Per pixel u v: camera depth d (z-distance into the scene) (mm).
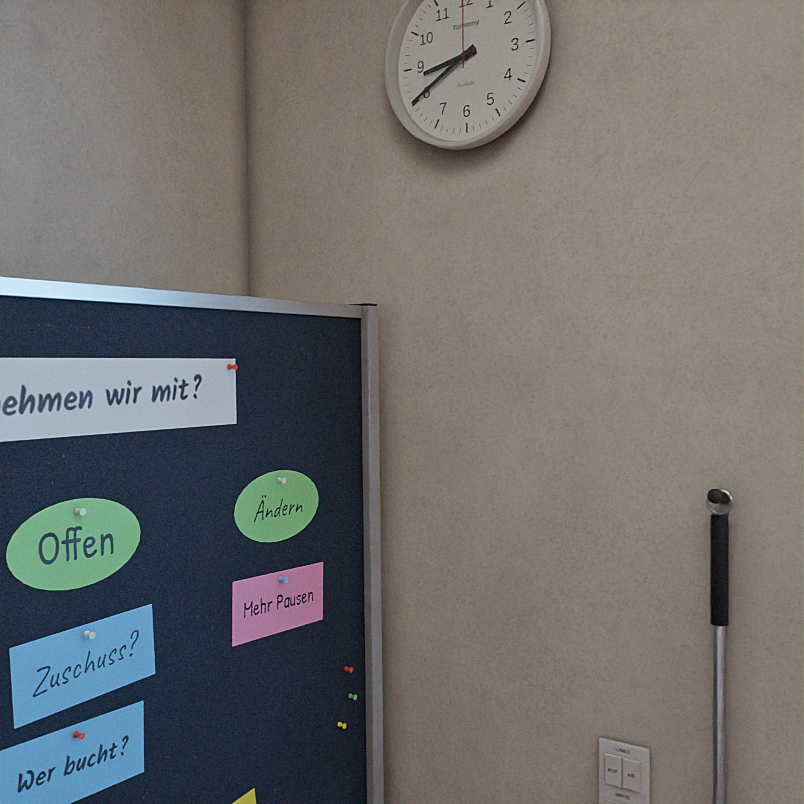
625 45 1362
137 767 1199
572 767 1458
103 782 1156
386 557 1653
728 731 1314
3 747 1045
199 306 1271
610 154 1382
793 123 1233
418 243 1587
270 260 1787
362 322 1576
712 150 1295
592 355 1411
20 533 1058
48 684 1090
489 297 1511
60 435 1099
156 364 1216
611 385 1395
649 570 1372
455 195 1540
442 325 1565
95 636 1143
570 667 1453
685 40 1311
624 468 1388
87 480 1131
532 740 1497
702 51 1298
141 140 1600
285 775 1436
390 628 1654
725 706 1315
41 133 1439
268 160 1779
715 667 1285
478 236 1518
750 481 1283
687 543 1338
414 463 1610
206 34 1721
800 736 1258
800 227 1233
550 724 1477
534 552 1481
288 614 1436
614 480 1398
